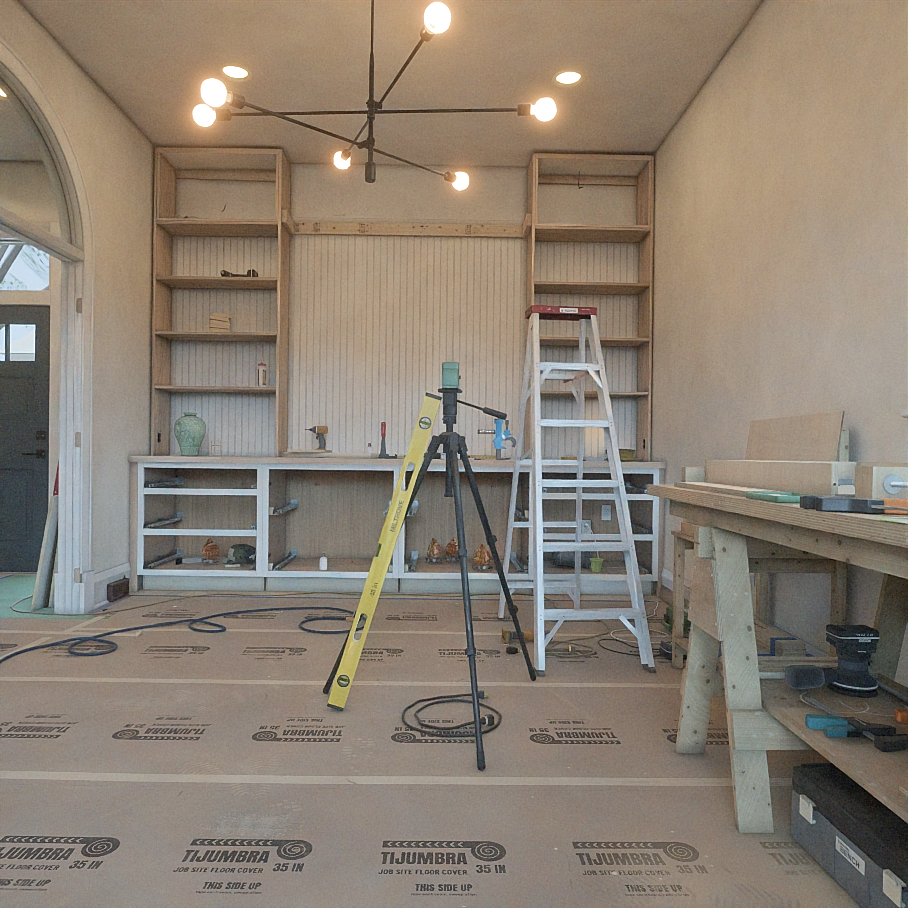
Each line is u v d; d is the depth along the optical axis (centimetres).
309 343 516.7
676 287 441.3
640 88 403.0
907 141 220.6
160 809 180.9
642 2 325.6
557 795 191.5
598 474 518.9
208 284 501.7
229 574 456.9
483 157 501.2
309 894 147.0
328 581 465.2
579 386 377.0
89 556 401.5
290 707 254.9
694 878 154.1
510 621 390.3
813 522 131.8
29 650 320.3
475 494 262.8
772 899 146.9
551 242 518.0
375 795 190.3
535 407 334.4
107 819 175.5
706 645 209.2
